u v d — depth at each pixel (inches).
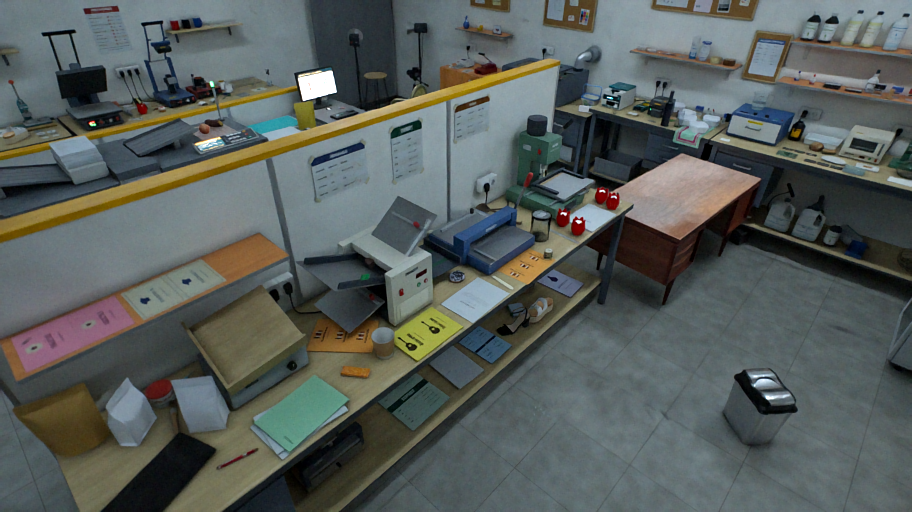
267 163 80.08
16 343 61.92
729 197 149.35
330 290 100.88
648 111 188.76
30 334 63.24
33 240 61.07
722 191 152.60
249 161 77.61
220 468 68.25
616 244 138.29
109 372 74.53
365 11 270.40
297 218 88.79
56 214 62.24
